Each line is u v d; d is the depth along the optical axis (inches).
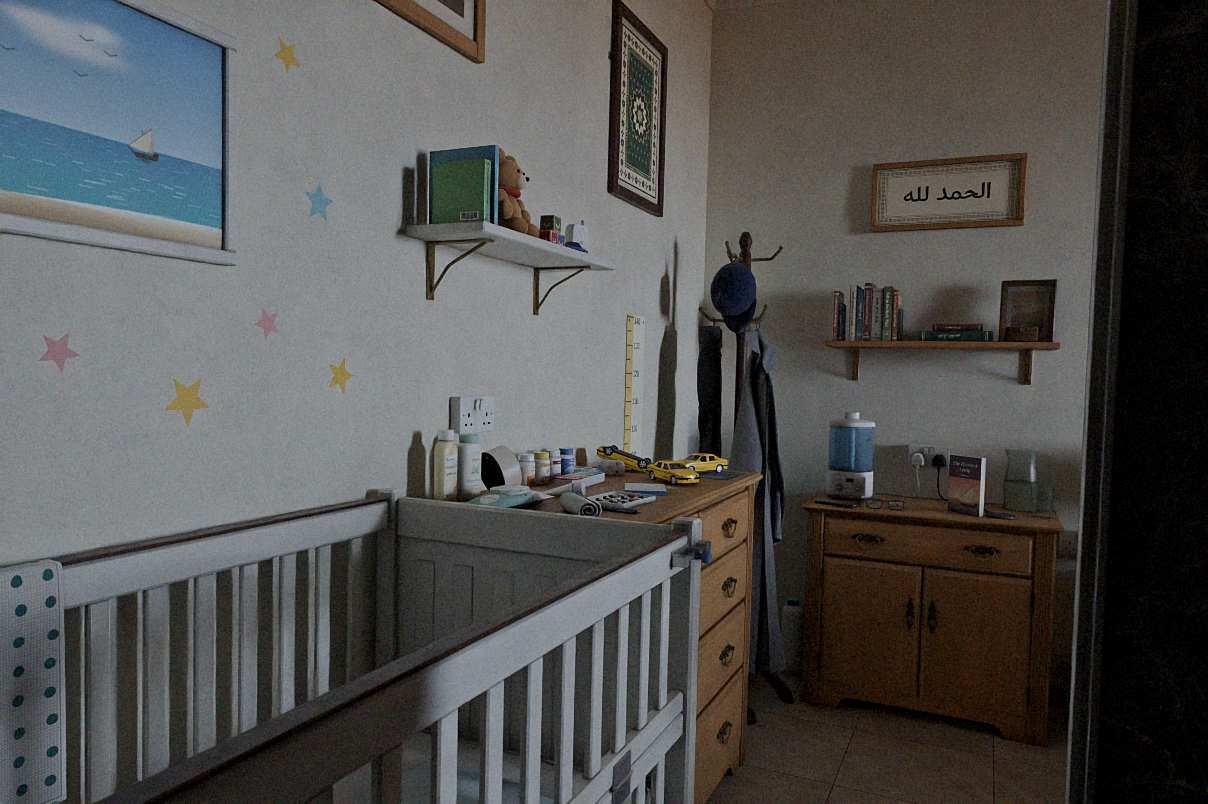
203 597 51.42
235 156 53.43
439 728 31.43
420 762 59.97
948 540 112.95
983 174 124.36
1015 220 122.43
